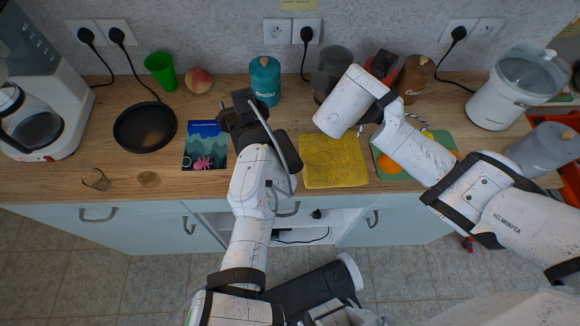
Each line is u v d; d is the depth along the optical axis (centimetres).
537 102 71.1
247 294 40.1
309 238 147.2
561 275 30.8
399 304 143.0
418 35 84.0
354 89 44.1
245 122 54.2
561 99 116.3
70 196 71.7
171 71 82.6
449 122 86.2
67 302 139.7
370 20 78.9
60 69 73.2
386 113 43.9
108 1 71.1
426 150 44.5
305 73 94.7
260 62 75.9
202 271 148.2
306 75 94.3
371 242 138.4
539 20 81.2
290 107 87.5
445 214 42.4
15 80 71.5
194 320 33.5
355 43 85.6
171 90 88.5
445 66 95.5
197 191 73.2
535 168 73.3
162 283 145.0
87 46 82.6
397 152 45.8
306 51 87.5
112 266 148.3
